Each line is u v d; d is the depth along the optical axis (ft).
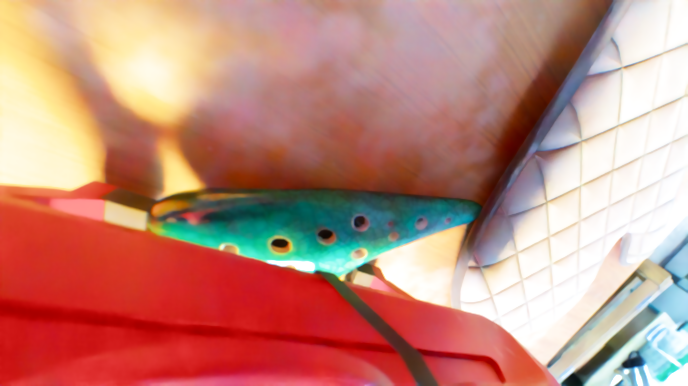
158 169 0.299
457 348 0.325
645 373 6.306
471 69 0.377
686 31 0.393
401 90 0.357
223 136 0.307
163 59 0.254
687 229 6.942
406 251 0.515
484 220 0.487
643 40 0.377
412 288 0.577
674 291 7.264
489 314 0.614
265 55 0.283
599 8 0.398
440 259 0.563
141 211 0.268
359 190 0.376
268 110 0.311
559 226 0.537
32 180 0.262
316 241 0.342
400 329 0.292
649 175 0.562
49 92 0.236
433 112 0.390
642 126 0.471
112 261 0.169
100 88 0.247
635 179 0.550
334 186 0.392
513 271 0.559
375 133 0.374
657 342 6.794
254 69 0.286
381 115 0.364
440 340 0.319
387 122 0.372
